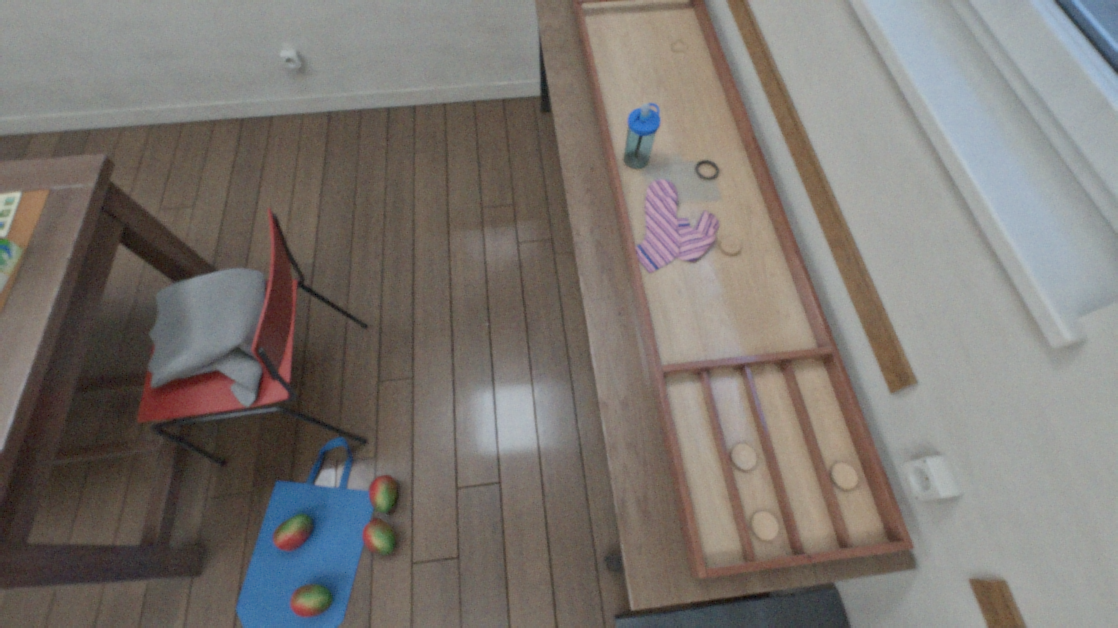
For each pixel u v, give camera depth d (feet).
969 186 2.386
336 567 5.255
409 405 6.047
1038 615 2.349
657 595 2.968
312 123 7.991
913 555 3.122
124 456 5.739
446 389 6.139
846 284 3.439
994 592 2.509
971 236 2.493
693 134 4.496
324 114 8.079
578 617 5.125
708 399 3.357
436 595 5.190
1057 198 2.321
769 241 4.011
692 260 3.894
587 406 6.075
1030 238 2.221
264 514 5.497
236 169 7.565
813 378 3.519
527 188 7.496
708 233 4.007
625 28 5.108
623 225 3.911
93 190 4.278
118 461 5.715
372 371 6.226
